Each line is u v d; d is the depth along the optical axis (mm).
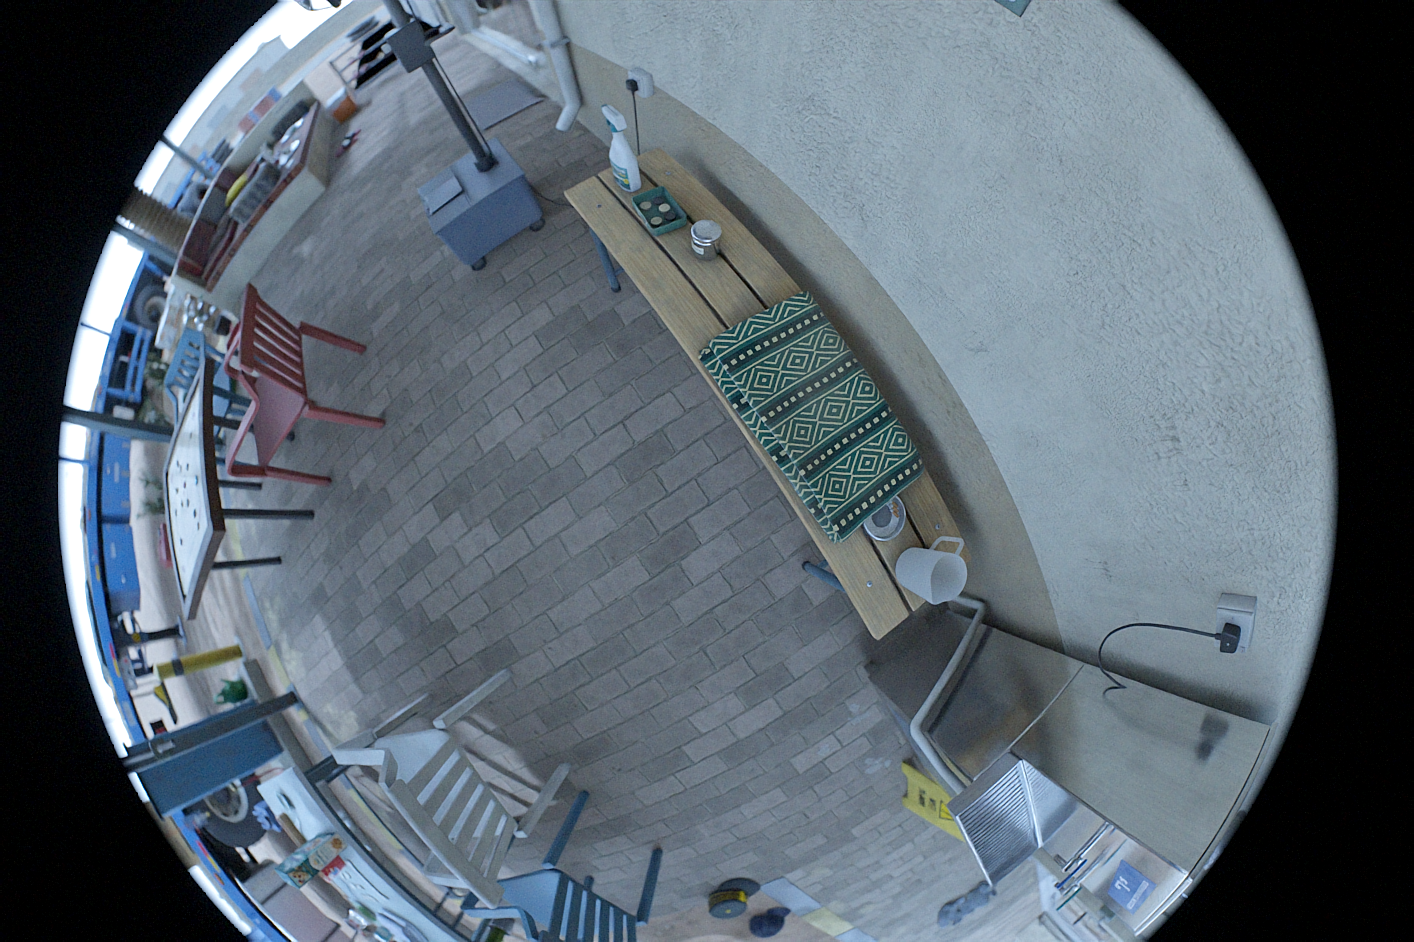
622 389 1311
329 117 1428
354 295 1349
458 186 1007
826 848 1193
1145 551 355
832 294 902
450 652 1251
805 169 644
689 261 878
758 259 879
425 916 461
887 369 896
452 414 1307
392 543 1276
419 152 1417
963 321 572
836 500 801
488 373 1316
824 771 1225
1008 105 208
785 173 705
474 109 1429
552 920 560
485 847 614
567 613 1265
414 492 1289
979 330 548
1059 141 187
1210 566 203
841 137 497
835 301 911
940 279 558
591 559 1276
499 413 1307
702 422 1305
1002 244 390
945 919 1078
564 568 1274
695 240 805
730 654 1257
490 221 1131
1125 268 219
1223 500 170
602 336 1324
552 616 1264
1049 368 442
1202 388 172
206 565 592
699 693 1248
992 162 302
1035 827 452
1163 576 317
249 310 570
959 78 230
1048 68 111
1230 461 147
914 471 805
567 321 1328
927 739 718
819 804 1213
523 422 1305
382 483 1291
